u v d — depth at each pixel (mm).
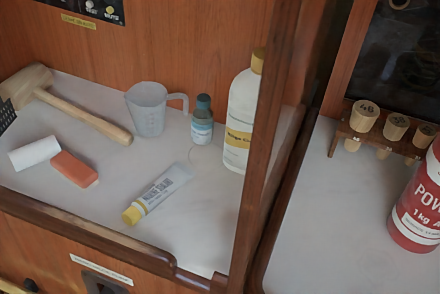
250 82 636
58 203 712
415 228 627
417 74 852
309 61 482
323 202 726
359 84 894
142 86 876
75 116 819
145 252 622
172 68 812
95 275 742
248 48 719
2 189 675
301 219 699
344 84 804
